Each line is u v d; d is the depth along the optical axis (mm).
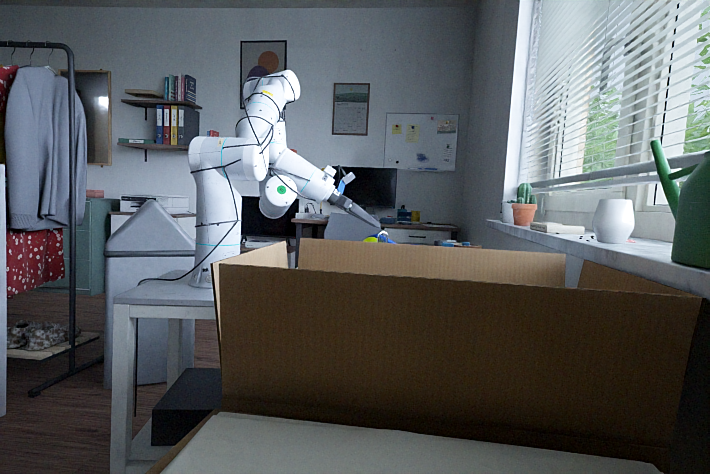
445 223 3680
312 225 3636
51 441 1602
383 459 401
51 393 1964
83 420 1749
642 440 465
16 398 1909
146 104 3815
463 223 3489
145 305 1106
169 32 3885
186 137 3702
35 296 3628
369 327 477
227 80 3846
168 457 404
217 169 1242
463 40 3559
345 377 493
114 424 1123
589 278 720
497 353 465
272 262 731
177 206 3761
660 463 465
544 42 1678
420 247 813
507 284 449
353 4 3594
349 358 487
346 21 3672
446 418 489
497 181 2087
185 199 3882
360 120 3698
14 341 2031
